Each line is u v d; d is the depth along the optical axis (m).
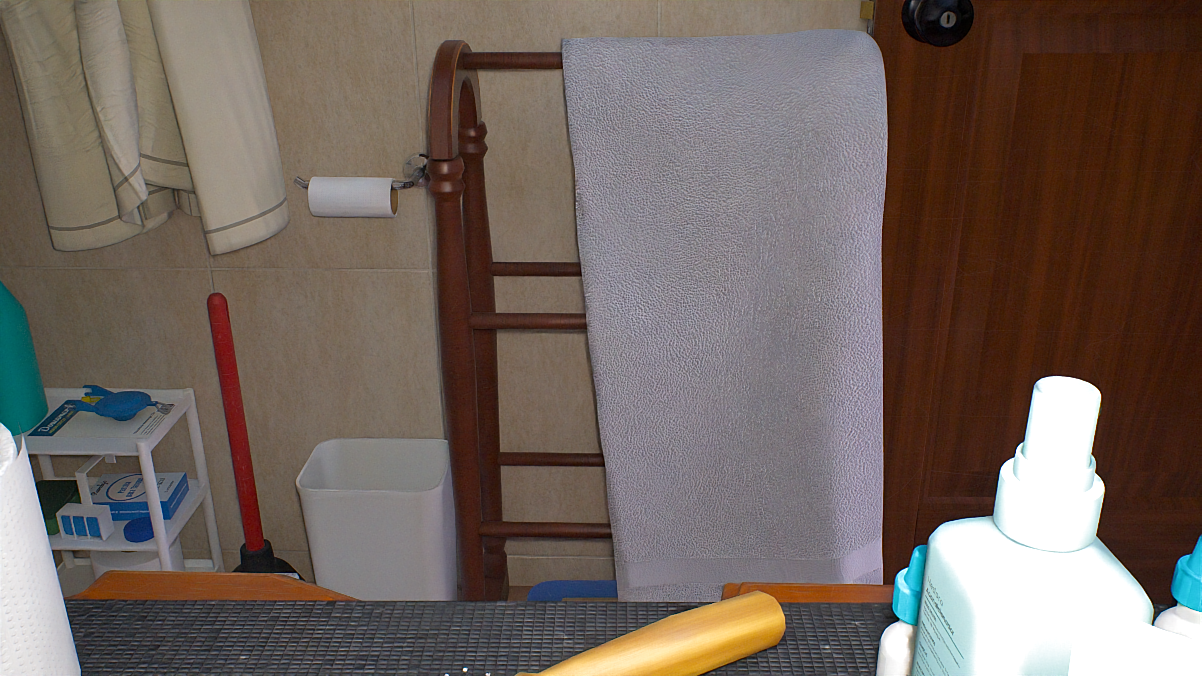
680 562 1.339
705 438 1.273
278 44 1.345
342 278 1.463
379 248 1.444
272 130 1.340
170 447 1.578
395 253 1.446
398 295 1.470
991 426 1.365
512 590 1.636
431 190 1.174
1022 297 1.297
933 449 1.385
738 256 1.186
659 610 0.432
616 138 1.200
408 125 1.378
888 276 1.287
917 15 1.119
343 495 1.416
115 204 1.346
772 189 1.155
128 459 1.589
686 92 1.182
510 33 1.328
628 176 1.207
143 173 1.294
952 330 1.321
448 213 1.185
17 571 0.342
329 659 0.406
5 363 1.395
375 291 1.469
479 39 1.333
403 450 1.547
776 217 1.162
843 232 1.147
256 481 1.594
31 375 1.441
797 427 1.240
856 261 1.158
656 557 1.333
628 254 1.216
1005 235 1.267
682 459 1.284
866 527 1.272
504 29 1.327
